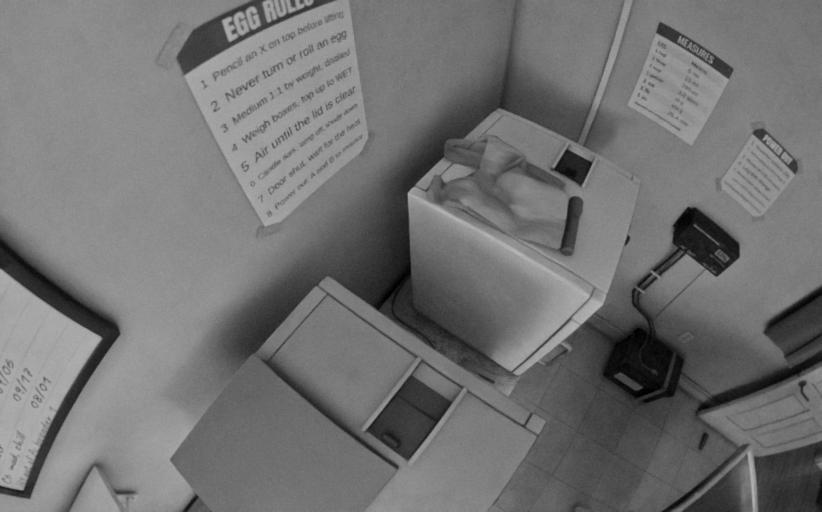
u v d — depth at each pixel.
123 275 0.361
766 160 0.561
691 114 0.707
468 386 0.508
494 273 0.731
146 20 0.201
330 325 0.568
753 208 0.710
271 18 0.333
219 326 0.605
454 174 0.733
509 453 0.451
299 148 0.542
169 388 0.542
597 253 0.619
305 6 0.358
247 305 0.652
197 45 0.278
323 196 0.680
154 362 0.482
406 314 1.262
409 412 0.485
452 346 1.194
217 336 0.612
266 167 0.504
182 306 0.494
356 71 0.533
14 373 0.200
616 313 1.704
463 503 0.417
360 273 1.030
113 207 0.304
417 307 1.213
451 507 0.415
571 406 1.702
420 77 0.703
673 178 0.932
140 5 0.180
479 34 0.780
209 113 0.358
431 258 0.866
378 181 0.827
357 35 0.477
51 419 0.273
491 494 0.421
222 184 0.449
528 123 0.835
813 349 0.591
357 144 0.670
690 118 0.720
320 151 0.591
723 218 0.852
